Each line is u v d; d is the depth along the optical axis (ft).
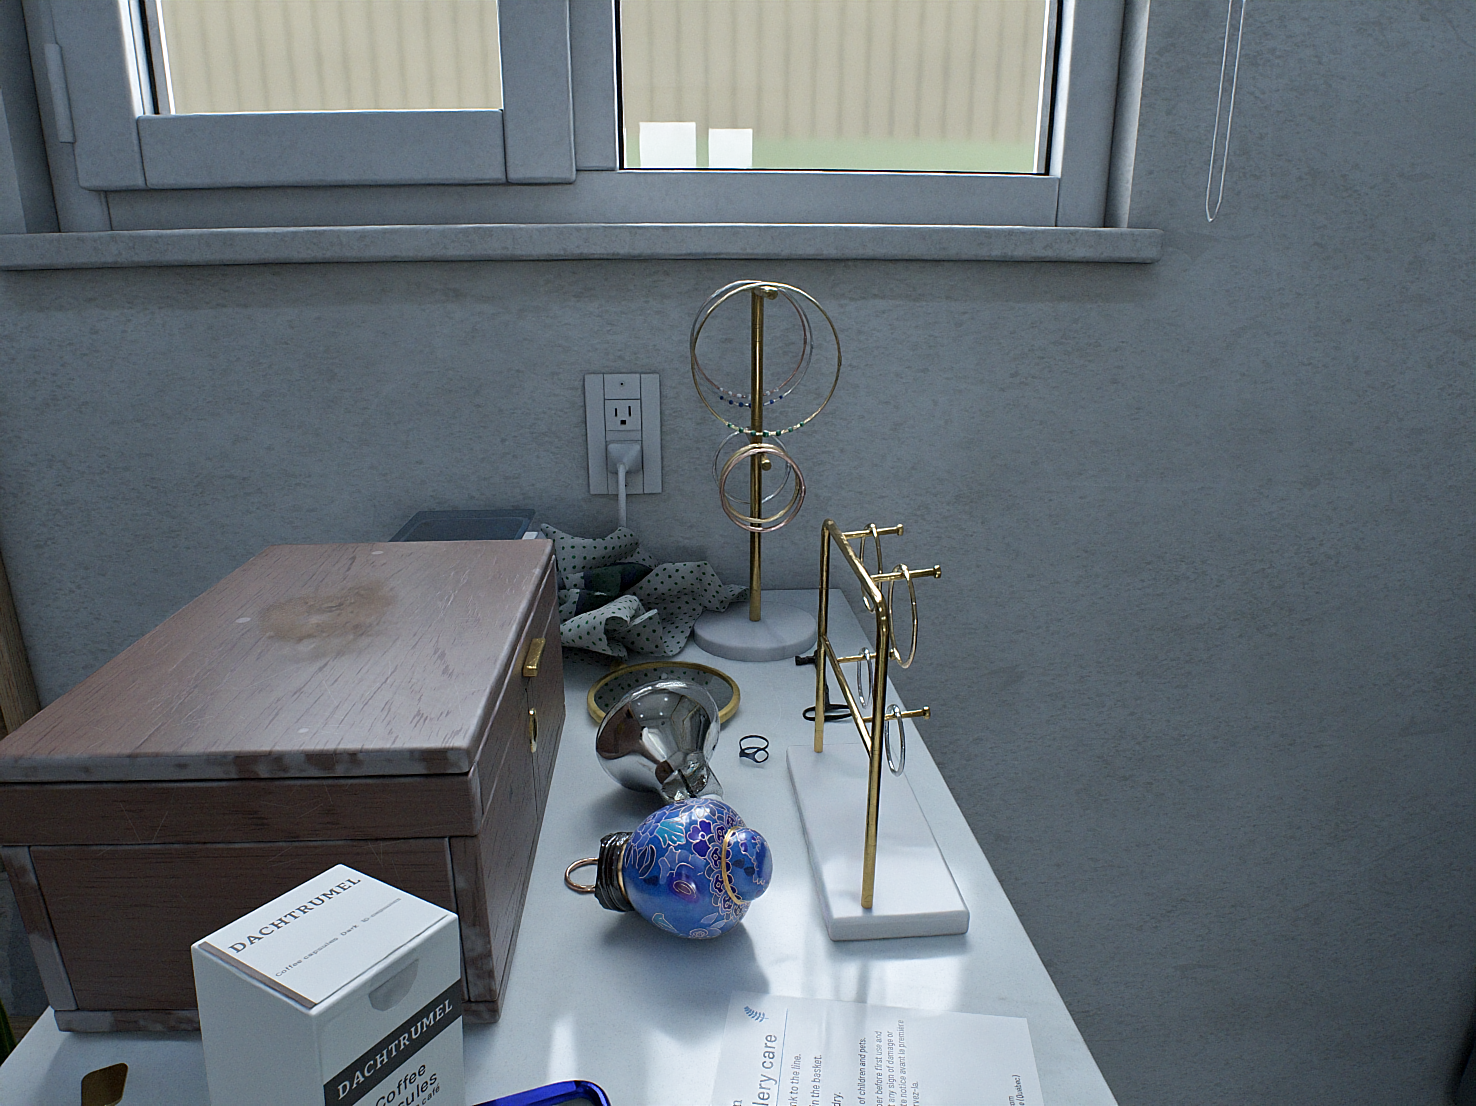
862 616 3.060
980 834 3.366
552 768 1.856
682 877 1.330
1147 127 2.640
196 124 2.529
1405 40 2.607
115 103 2.495
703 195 2.756
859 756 1.886
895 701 2.225
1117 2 2.662
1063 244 2.666
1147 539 3.047
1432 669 3.291
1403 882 3.599
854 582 3.020
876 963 1.379
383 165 2.600
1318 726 3.330
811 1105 1.133
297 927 0.640
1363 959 3.713
